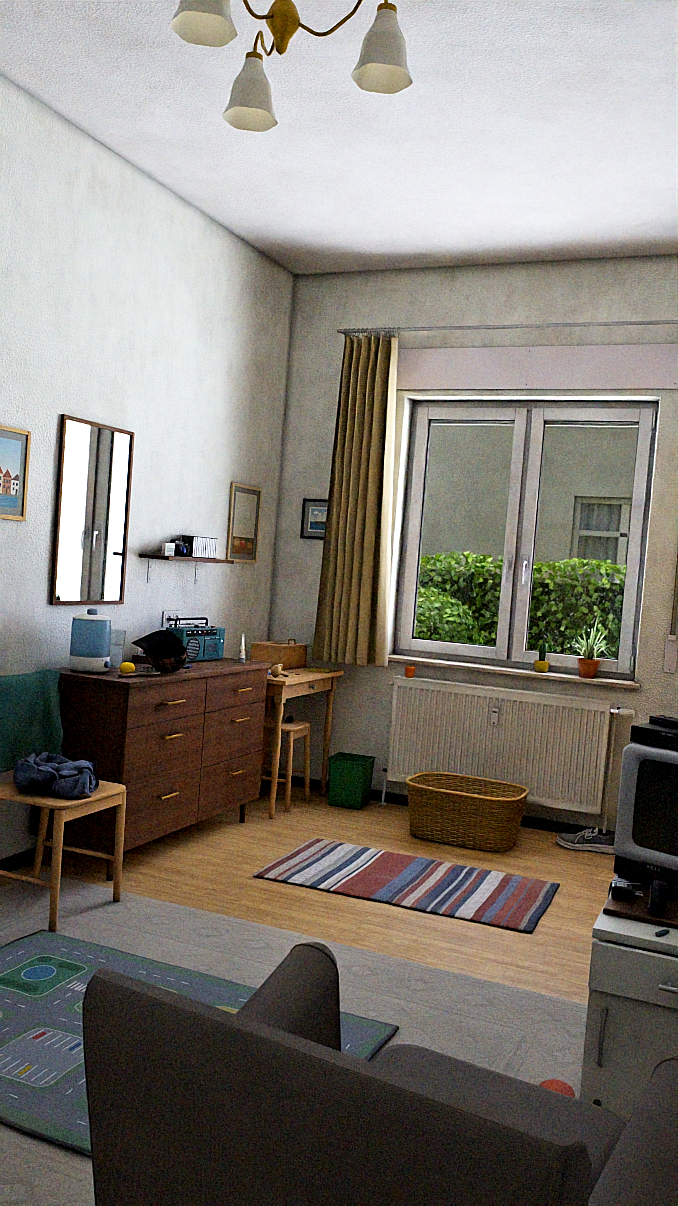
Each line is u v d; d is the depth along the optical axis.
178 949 3.350
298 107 3.705
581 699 5.150
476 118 3.686
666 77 3.287
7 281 3.741
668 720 2.533
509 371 5.368
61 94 3.745
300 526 5.900
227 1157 1.177
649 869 2.443
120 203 4.322
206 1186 1.200
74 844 4.026
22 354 3.849
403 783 5.660
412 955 3.466
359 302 5.727
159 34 3.256
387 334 5.661
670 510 5.055
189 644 4.738
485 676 5.457
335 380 5.795
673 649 5.050
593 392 5.202
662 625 5.079
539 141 3.840
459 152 3.995
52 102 3.819
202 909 3.760
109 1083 1.264
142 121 3.928
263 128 2.658
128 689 3.911
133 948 3.330
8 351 3.778
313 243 5.275
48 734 3.858
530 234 4.887
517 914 3.945
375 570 5.637
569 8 2.933
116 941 3.379
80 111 3.880
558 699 5.200
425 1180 1.040
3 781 3.962
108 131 4.047
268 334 5.658
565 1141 1.001
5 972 3.061
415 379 5.584
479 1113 1.041
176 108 3.790
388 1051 1.921
